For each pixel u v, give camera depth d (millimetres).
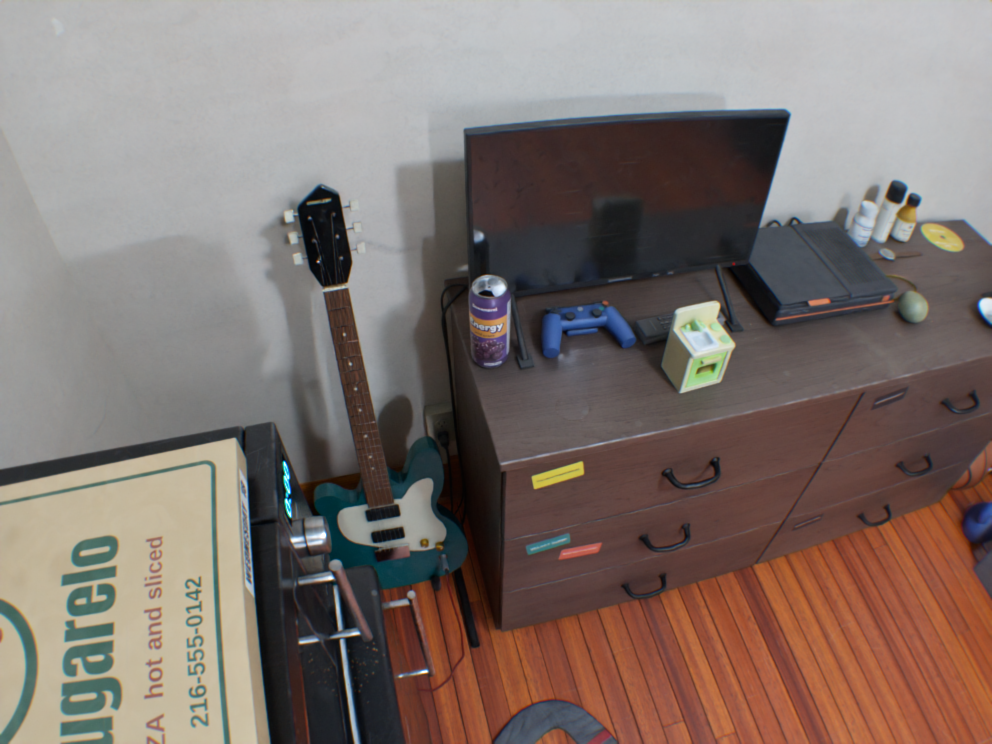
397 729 686
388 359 1433
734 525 1384
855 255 1230
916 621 1551
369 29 909
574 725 1424
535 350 1133
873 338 1151
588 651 1563
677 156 984
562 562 1301
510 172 946
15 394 837
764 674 1493
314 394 1459
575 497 1118
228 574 453
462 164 1124
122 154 946
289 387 1425
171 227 1070
